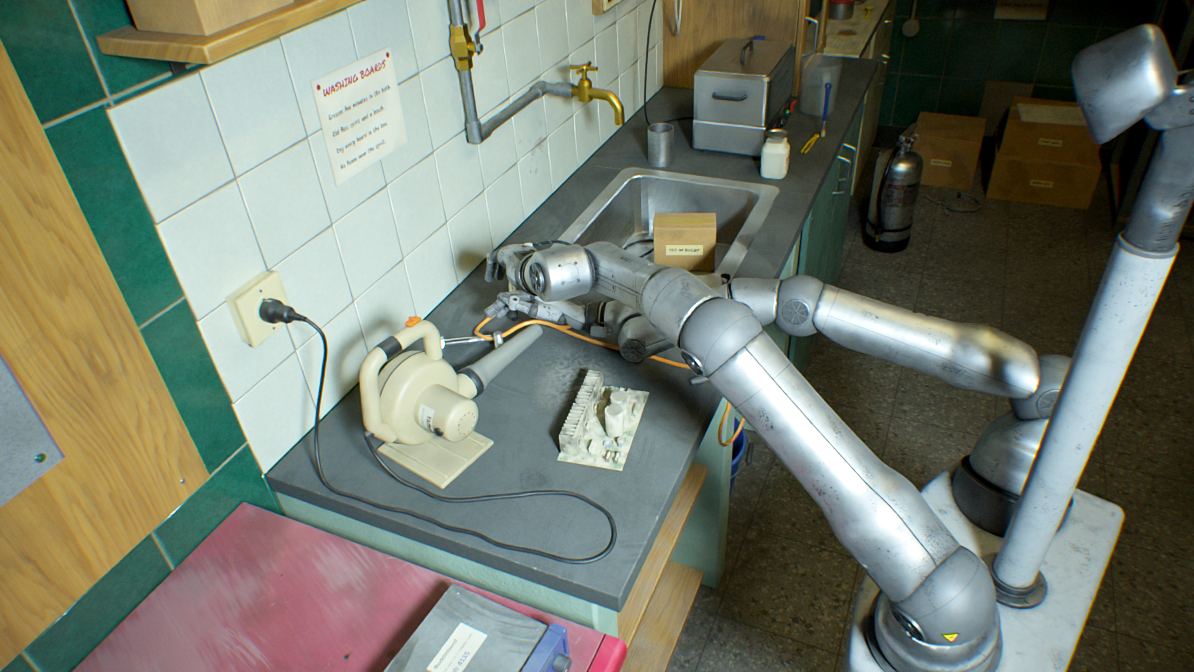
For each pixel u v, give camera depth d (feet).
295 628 3.471
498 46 5.431
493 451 4.237
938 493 4.006
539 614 3.456
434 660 3.126
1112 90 2.252
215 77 3.422
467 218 5.516
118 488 3.331
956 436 8.039
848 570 6.838
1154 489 7.327
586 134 7.024
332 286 4.387
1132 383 8.505
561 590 3.624
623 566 3.593
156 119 3.208
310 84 3.934
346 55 4.121
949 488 4.028
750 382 2.917
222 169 3.556
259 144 3.718
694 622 6.528
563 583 3.584
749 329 2.951
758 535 7.199
